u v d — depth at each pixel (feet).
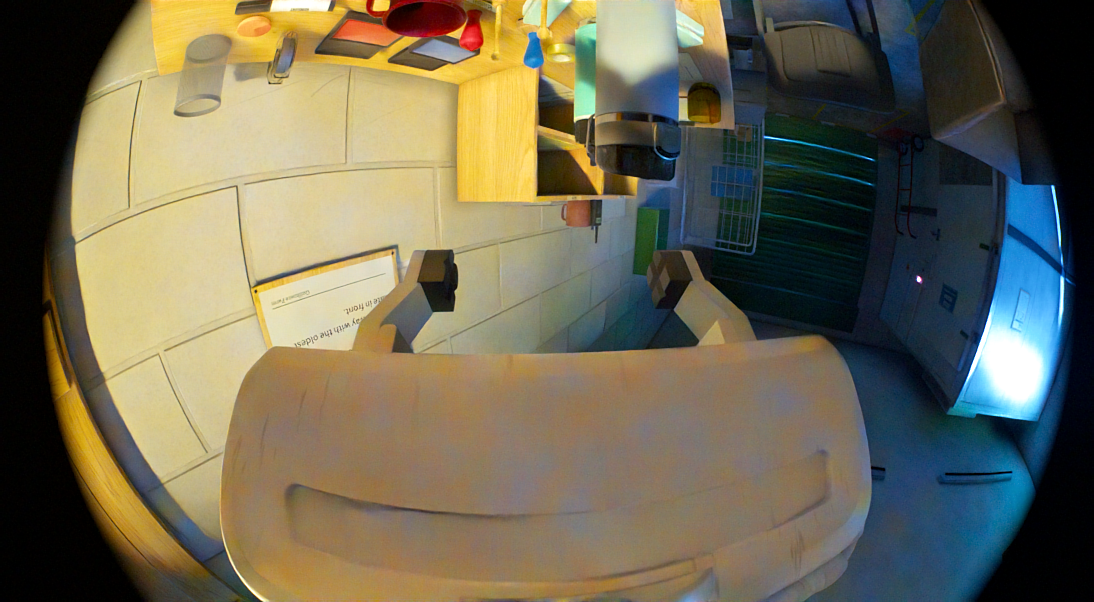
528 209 3.385
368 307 1.946
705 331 0.359
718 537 0.172
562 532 0.177
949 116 1.086
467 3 0.875
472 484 0.186
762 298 11.345
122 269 0.420
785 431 0.215
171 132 0.536
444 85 2.059
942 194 4.114
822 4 2.314
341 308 1.761
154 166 0.502
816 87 2.011
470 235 2.730
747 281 12.031
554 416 0.220
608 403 0.228
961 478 1.966
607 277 5.810
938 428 3.994
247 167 1.046
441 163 2.283
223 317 1.074
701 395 0.235
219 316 1.046
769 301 11.208
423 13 0.794
